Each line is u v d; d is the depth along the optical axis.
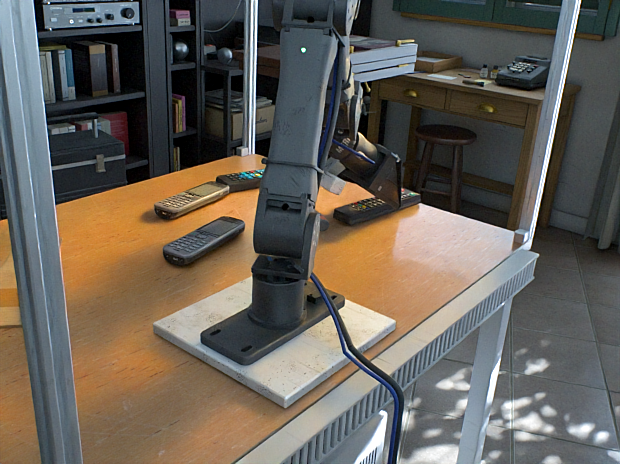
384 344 0.789
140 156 2.934
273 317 0.761
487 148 3.615
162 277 0.916
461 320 0.870
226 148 3.010
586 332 2.515
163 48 2.789
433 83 3.148
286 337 0.754
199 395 0.684
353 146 1.076
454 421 2.002
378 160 1.112
